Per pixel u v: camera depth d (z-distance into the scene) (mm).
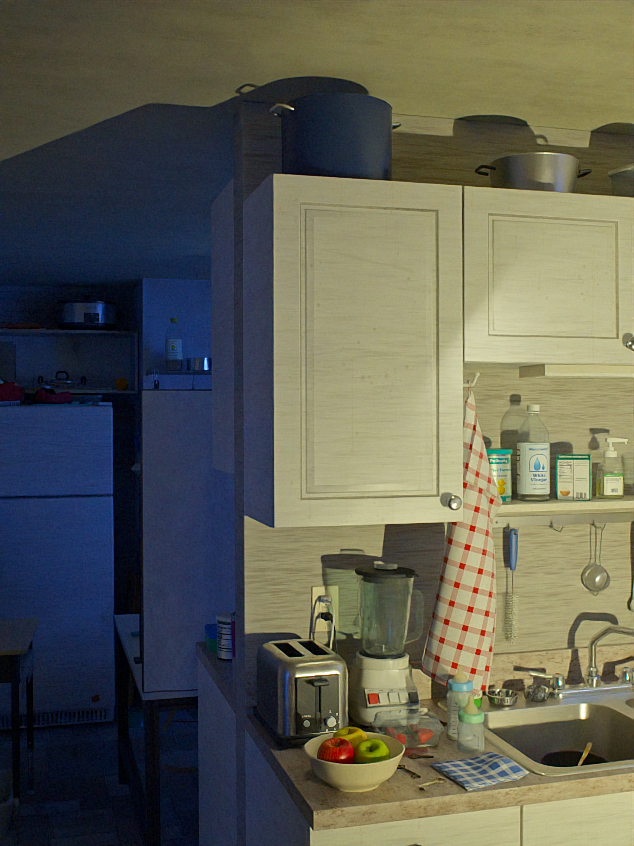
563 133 2652
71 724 5269
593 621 2687
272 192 2113
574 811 2002
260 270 2225
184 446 3200
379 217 2176
